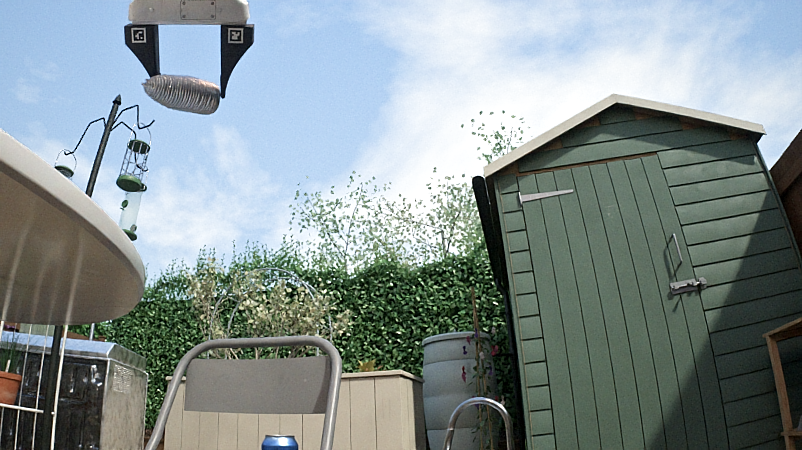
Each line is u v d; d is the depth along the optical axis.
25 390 1.817
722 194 2.211
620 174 2.435
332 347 0.922
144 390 2.410
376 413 2.357
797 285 1.886
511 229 2.487
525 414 2.054
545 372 2.124
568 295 2.249
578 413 1.995
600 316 2.158
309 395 0.897
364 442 2.304
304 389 0.905
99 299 0.393
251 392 0.933
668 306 2.073
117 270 0.320
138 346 6.031
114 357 2.057
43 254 0.288
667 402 1.887
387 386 2.405
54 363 1.093
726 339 1.914
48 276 0.333
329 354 0.913
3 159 0.186
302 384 0.911
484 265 5.247
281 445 0.717
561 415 2.015
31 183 0.205
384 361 5.184
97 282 0.346
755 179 2.181
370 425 2.337
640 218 2.300
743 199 2.161
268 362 0.955
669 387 1.913
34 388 1.832
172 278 6.521
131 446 2.131
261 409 0.913
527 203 2.524
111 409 1.939
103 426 1.831
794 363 1.746
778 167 2.164
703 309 2.016
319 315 2.790
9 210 0.225
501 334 4.854
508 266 2.392
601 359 2.070
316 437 2.381
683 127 2.452
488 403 1.588
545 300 2.274
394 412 2.334
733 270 2.035
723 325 1.946
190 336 6.083
